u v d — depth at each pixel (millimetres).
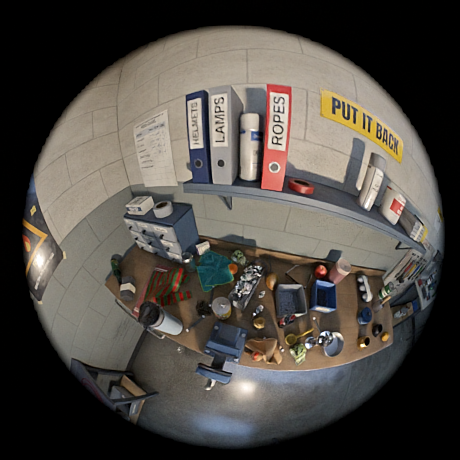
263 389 610
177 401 425
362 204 274
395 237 208
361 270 584
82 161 273
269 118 190
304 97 216
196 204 677
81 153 239
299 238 626
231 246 784
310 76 131
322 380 523
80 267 389
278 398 490
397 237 202
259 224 647
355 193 373
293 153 383
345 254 585
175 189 645
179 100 309
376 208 307
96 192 457
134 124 394
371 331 293
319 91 170
